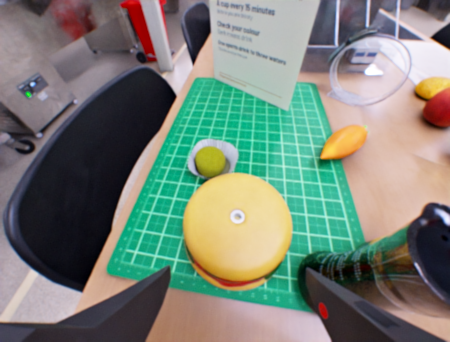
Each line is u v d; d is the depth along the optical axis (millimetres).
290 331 160
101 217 313
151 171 276
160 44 1849
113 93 347
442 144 289
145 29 1961
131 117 397
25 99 1318
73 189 268
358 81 419
